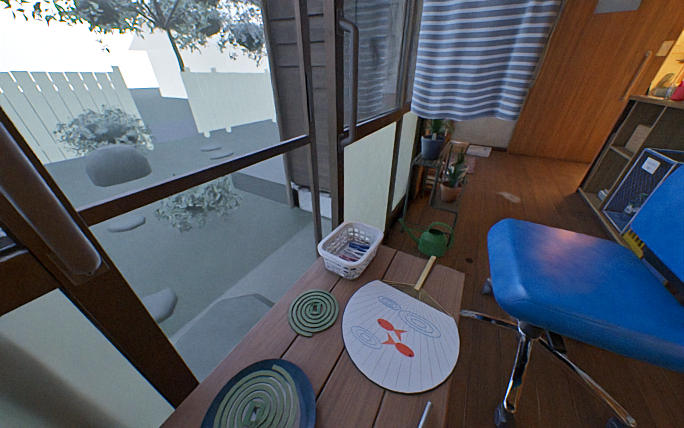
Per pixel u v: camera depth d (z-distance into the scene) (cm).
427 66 100.5
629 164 171.3
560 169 292.5
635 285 67.6
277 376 37.9
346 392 40.0
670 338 54.5
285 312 53.3
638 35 245.8
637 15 240.6
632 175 173.2
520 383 80.4
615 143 198.3
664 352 54.3
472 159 322.5
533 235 86.9
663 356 54.5
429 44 96.6
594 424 79.5
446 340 47.5
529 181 259.6
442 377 41.7
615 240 164.2
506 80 91.0
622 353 58.9
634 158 168.7
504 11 82.0
